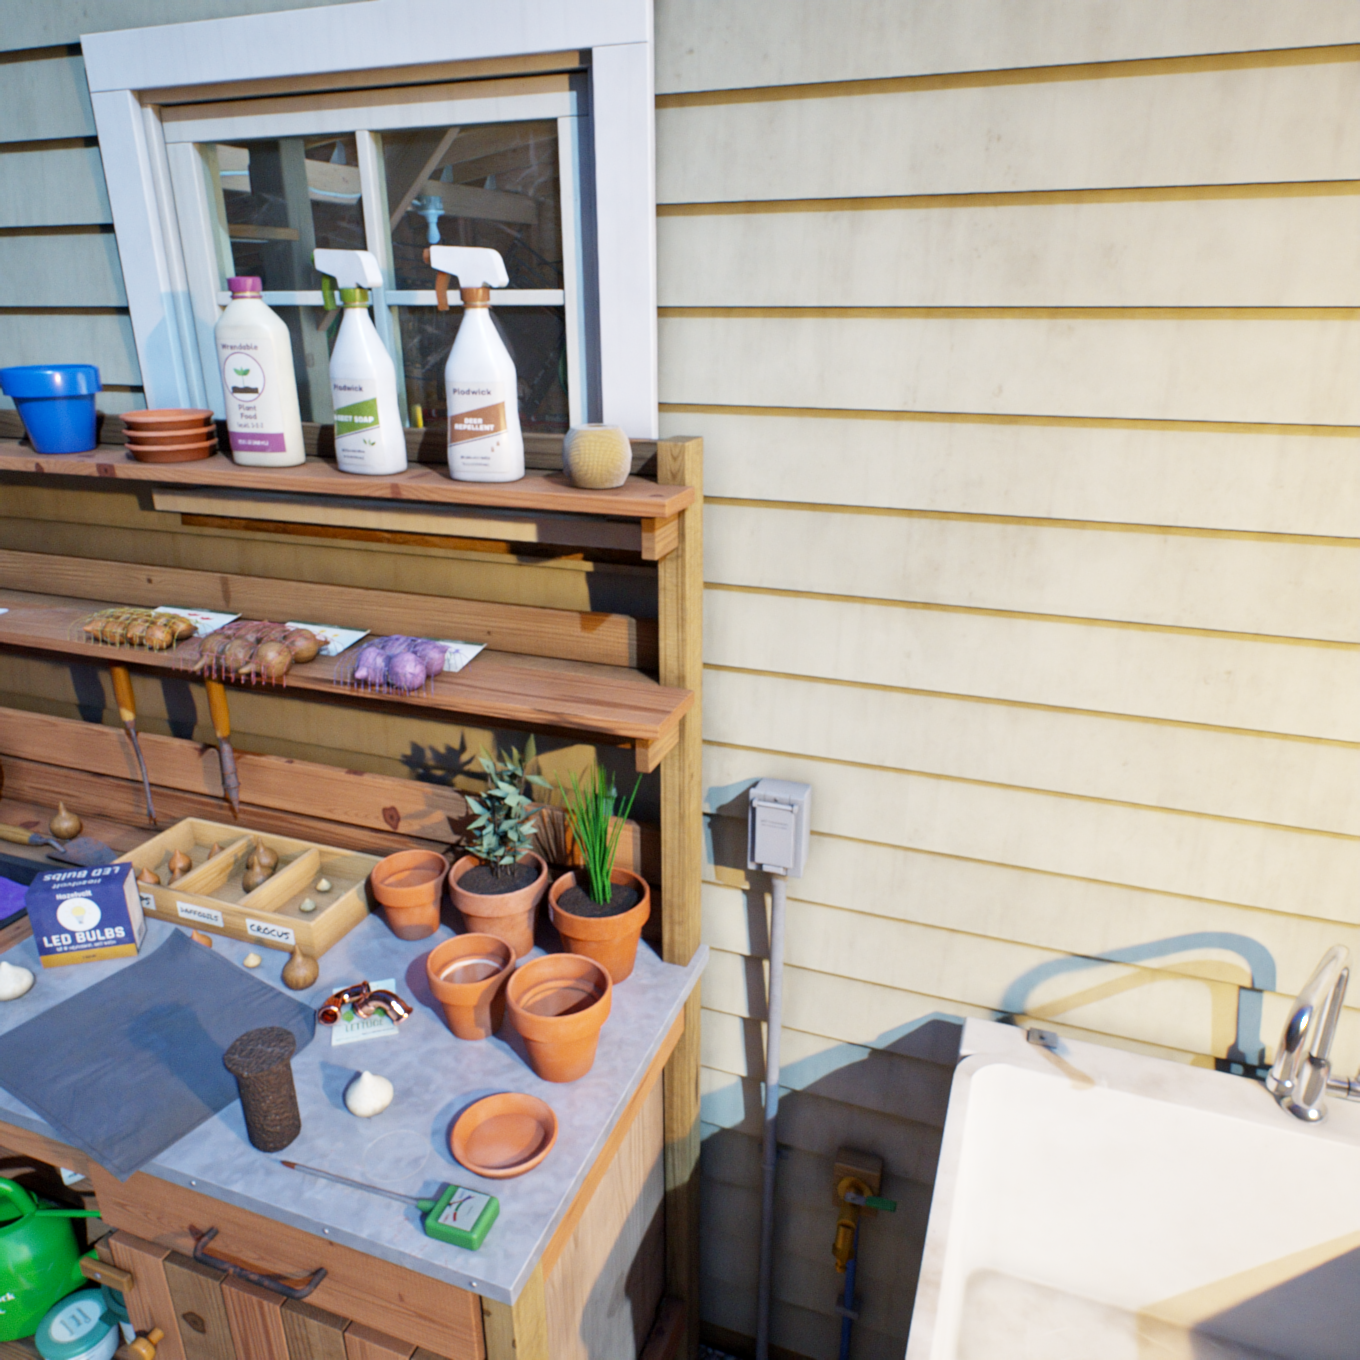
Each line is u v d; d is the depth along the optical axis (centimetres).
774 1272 175.1
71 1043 133.0
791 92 113.7
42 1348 154.7
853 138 112.6
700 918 151.0
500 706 127.9
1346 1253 122.6
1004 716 128.7
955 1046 146.9
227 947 152.6
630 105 117.2
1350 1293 123.9
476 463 124.2
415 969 147.4
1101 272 108.3
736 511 132.2
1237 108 100.0
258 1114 113.6
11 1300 160.4
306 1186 111.7
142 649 147.6
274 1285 110.1
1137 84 102.4
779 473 127.8
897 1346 171.3
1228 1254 128.0
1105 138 104.4
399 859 157.6
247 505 154.7
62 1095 124.4
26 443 160.2
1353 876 120.1
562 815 151.4
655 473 128.2
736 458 129.3
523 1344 108.0
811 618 133.3
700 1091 167.2
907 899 141.6
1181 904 128.9
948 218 112.3
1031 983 139.5
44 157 151.5
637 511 115.7
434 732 161.6
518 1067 128.7
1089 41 101.9
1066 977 137.6
